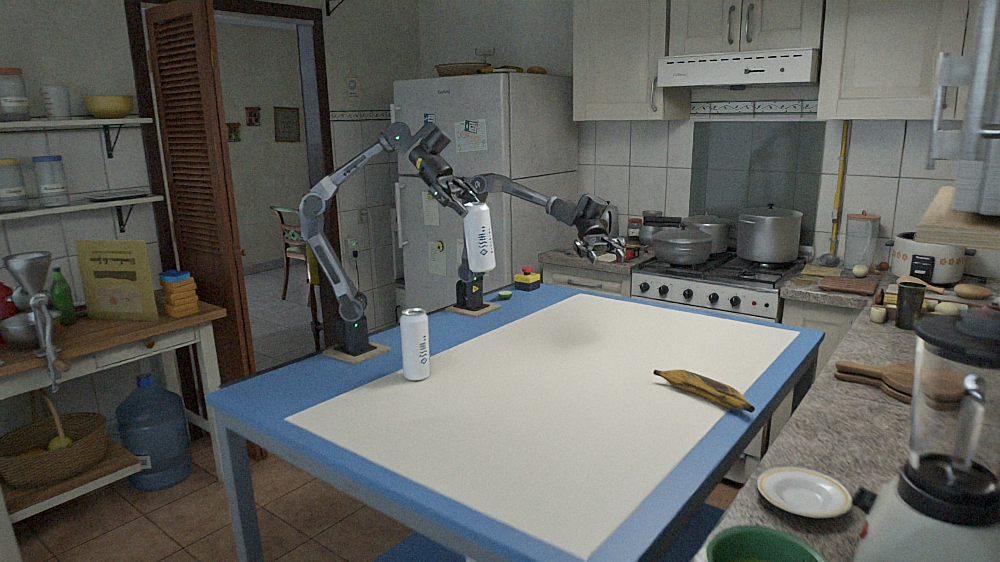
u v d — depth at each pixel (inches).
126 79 103.41
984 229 29.62
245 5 117.47
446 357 65.15
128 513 99.12
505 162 112.99
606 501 40.11
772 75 91.90
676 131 119.93
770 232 101.14
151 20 102.49
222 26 233.40
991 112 29.77
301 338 180.25
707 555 31.46
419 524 41.58
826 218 107.00
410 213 129.90
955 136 32.12
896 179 99.25
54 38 94.15
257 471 111.34
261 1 119.94
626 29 108.57
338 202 142.07
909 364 57.78
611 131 128.24
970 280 92.48
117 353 90.19
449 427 50.30
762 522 38.39
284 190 265.38
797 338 68.51
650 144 123.73
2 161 86.04
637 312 78.74
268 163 257.54
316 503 101.73
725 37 98.81
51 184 91.27
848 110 90.51
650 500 40.16
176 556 89.01
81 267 93.60
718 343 67.47
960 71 31.25
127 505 101.26
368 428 50.35
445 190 60.18
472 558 38.93
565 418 51.42
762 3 94.54
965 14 79.44
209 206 105.07
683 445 46.73
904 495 31.47
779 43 94.20
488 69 119.56
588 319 76.42
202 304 102.26
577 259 111.27
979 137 16.61
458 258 124.31
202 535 93.74
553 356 64.84
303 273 257.92
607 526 37.62
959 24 80.09
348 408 53.93
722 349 65.72
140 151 106.87
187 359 118.82
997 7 15.73
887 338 69.26
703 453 45.62
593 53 113.46
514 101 112.48
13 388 80.18
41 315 79.24
